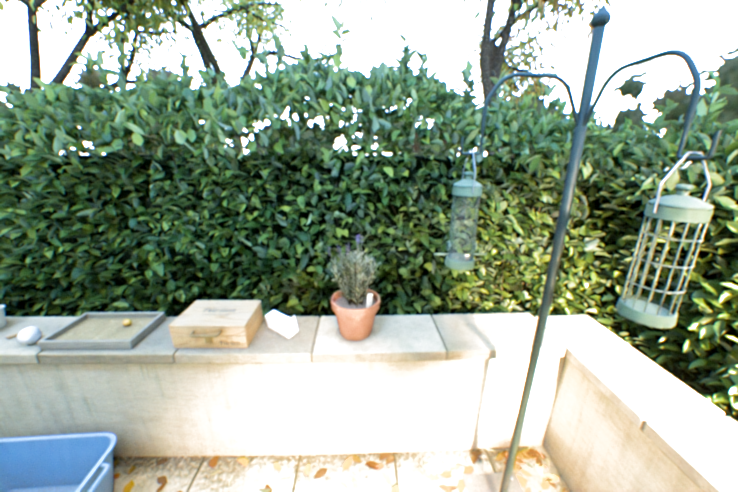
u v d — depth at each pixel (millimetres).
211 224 1353
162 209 1351
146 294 1440
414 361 1107
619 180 1253
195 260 1464
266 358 1041
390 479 1130
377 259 1437
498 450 1252
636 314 496
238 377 1096
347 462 1192
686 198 441
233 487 1095
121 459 1180
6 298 1431
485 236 1399
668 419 783
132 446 1178
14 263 1434
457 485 1108
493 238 1435
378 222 1518
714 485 614
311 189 1426
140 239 1405
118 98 1205
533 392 1178
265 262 1412
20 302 1565
